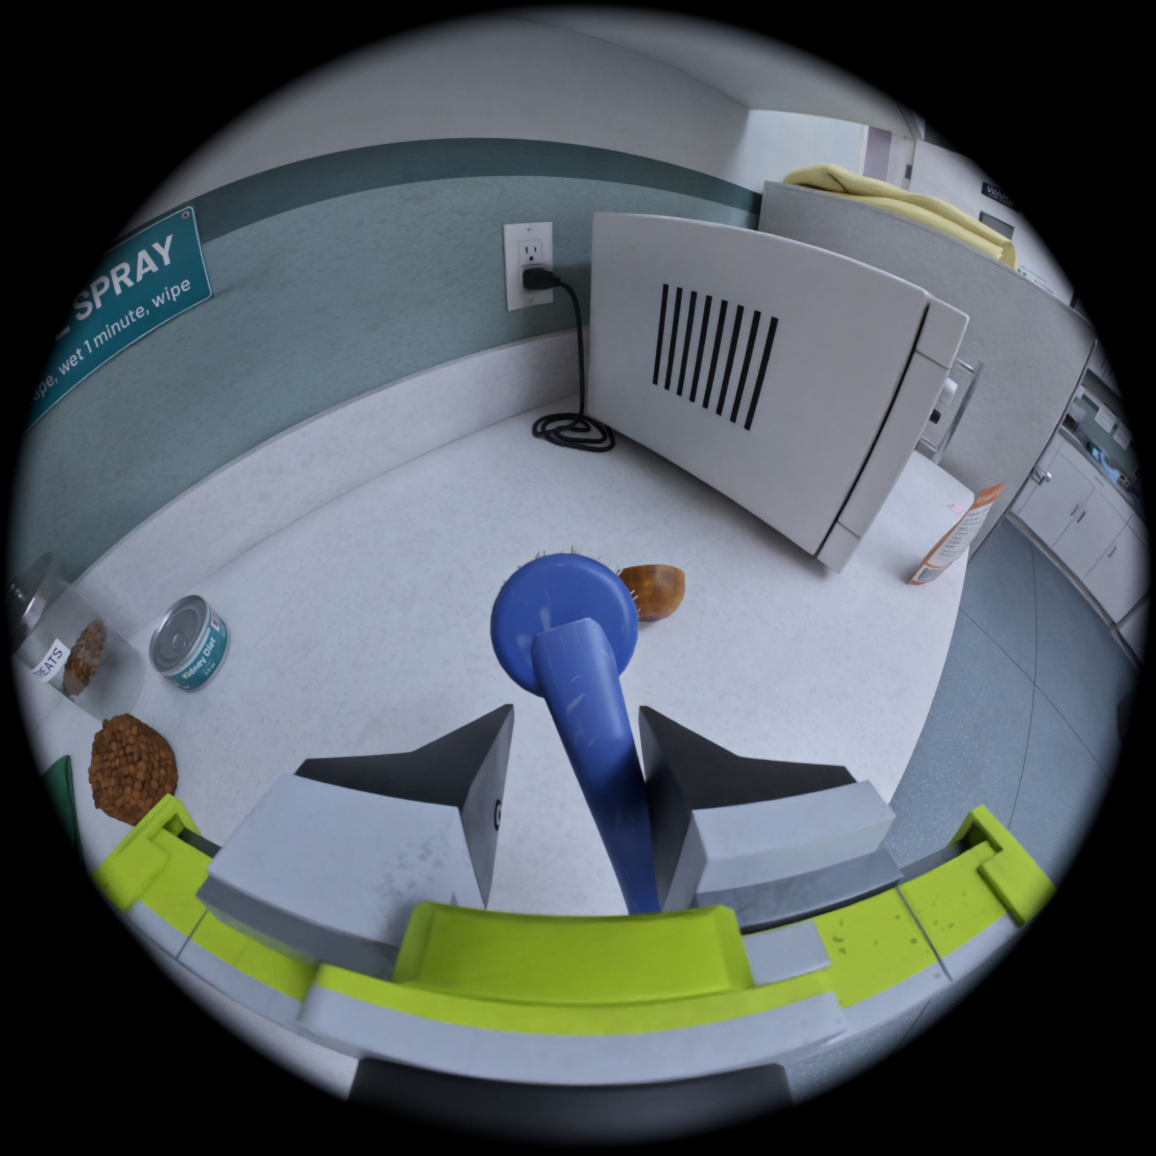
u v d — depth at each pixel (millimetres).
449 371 417
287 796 53
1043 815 687
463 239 330
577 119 273
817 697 268
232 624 298
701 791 66
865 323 198
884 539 384
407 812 56
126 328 147
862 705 260
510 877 194
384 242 281
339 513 396
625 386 420
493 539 370
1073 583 1524
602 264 339
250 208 168
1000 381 362
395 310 341
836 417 258
